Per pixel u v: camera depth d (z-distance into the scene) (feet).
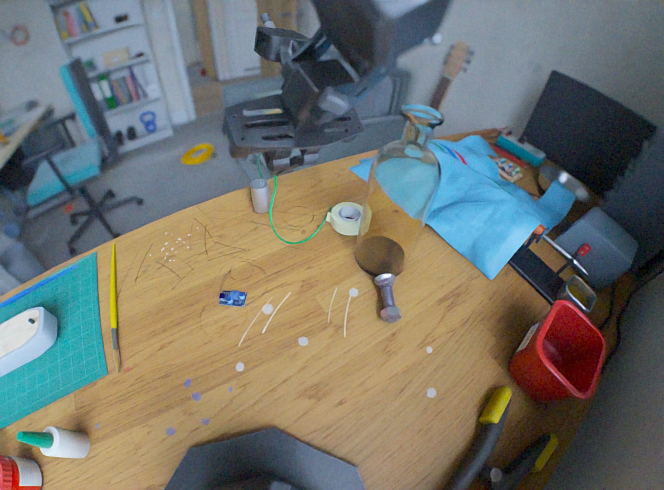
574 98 1.756
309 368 0.855
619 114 1.470
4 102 3.863
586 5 1.505
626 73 1.553
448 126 3.933
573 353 0.823
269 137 0.800
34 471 0.449
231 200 1.382
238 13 9.623
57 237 4.355
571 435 0.690
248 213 1.321
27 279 3.131
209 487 0.566
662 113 1.419
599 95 1.547
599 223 1.100
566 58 2.008
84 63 4.461
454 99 3.591
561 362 0.864
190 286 1.021
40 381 0.662
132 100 6.066
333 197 1.444
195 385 0.778
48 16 3.355
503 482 0.574
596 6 1.431
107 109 5.569
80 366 0.736
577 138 1.905
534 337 0.788
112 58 4.779
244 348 0.880
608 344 0.931
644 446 0.420
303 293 1.043
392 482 0.636
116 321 0.866
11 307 0.820
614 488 0.401
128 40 5.093
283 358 0.870
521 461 0.610
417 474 0.650
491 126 3.297
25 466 0.430
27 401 0.602
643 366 0.689
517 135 3.024
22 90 4.055
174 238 1.183
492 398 0.776
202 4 8.882
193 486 0.560
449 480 0.621
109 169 6.087
